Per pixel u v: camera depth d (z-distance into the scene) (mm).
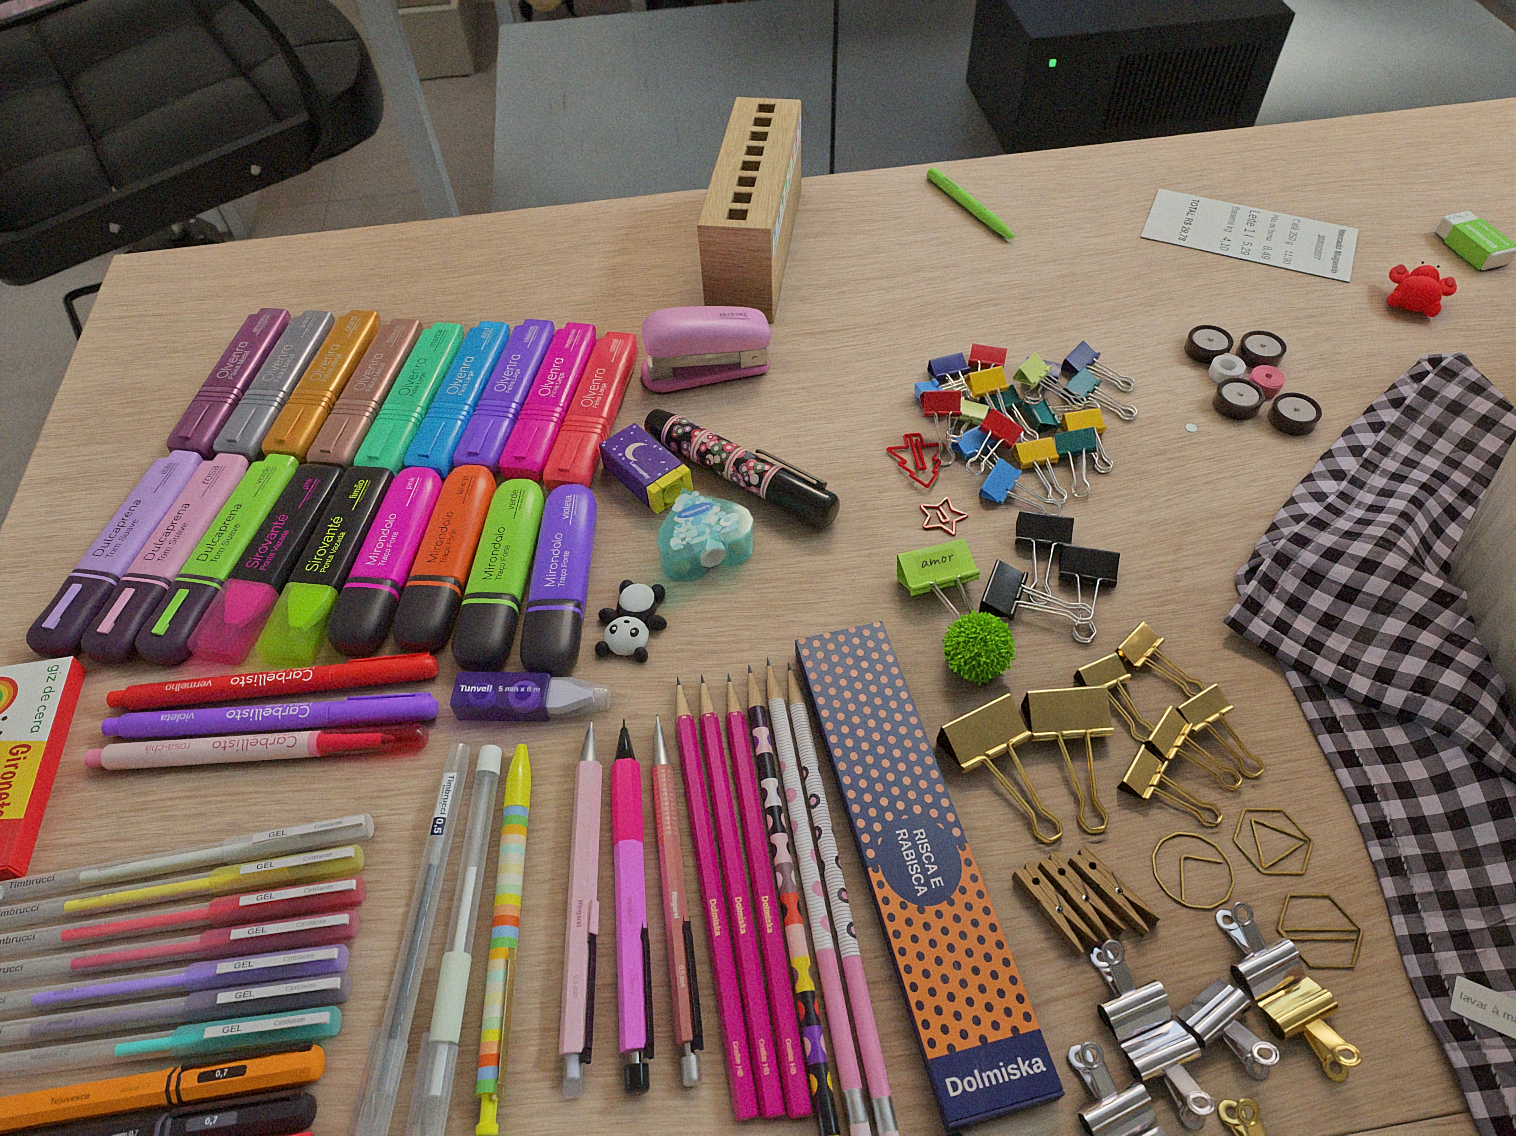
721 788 389
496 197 1605
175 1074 328
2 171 1202
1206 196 637
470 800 397
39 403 1675
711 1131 323
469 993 352
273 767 408
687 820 389
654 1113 327
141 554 463
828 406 529
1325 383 528
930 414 499
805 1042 334
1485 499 414
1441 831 374
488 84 2304
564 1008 340
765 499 483
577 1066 331
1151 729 398
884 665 417
